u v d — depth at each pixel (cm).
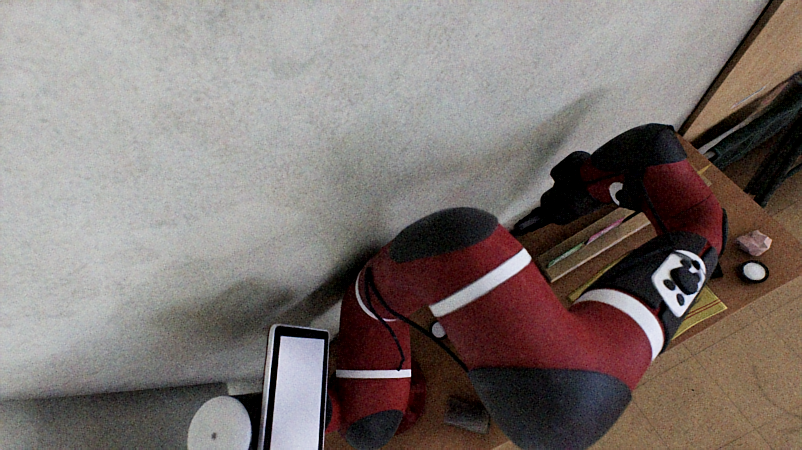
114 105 27.1
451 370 95.2
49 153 27.7
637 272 41.2
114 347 53.9
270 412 48.2
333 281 72.3
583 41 47.9
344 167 45.5
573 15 43.0
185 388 79.4
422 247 33.5
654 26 53.0
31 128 25.8
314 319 84.7
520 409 29.7
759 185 152.3
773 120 101.6
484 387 31.7
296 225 50.7
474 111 49.0
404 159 50.3
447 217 33.4
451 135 51.0
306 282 66.9
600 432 30.1
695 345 157.6
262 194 42.5
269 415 47.9
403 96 40.5
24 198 29.6
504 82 47.0
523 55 44.5
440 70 40.0
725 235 49.9
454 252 31.5
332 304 82.3
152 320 52.9
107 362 56.4
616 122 75.2
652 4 48.5
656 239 48.6
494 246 31.5
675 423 151.8
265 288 61.3
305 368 57.0
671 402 154.2
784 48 81.8
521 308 30.4
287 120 35.7
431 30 35.2
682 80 73.9
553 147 70.4
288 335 53.5
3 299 36.9
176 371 71.4
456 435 90.5
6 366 45.6
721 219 51.4
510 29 40.0
